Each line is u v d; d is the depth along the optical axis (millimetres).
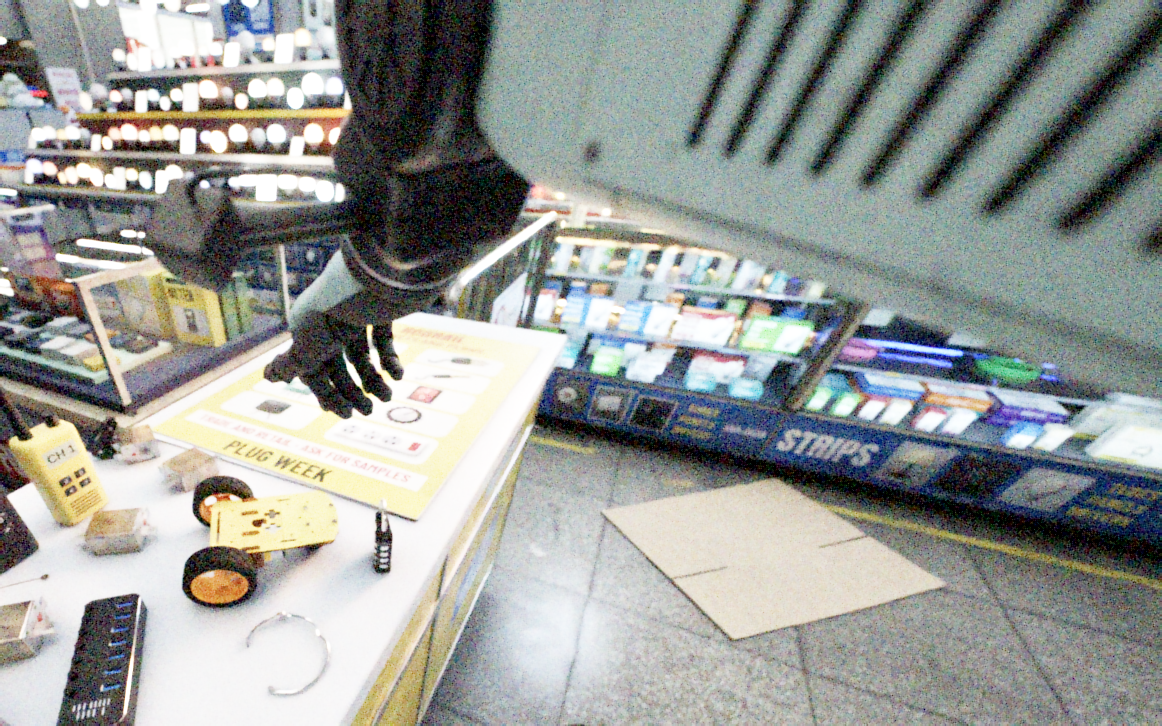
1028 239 57
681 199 88
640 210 98
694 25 76
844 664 1412
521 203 189
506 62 108
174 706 371
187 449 656
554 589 1642
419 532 524
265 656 404
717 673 1392
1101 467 1644
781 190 75
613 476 2151
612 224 1953
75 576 476
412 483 583
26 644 393
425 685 953
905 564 1708
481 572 1239
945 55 57
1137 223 51
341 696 376
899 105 61
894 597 1597
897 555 1741
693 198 86
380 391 346
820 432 1958
